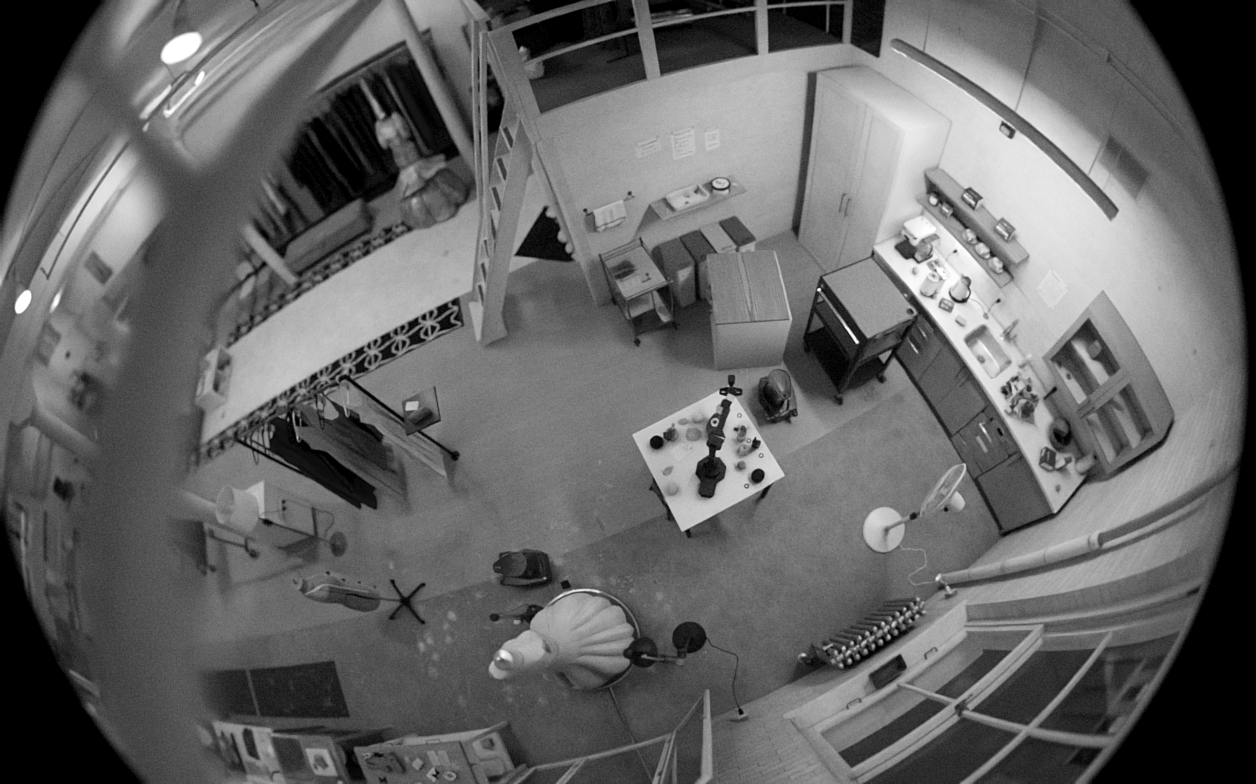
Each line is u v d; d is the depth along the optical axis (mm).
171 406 169
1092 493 1767
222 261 253
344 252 6520
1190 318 859
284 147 385
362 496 3813
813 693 2233
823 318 3488
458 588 3593
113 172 2257
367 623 3508
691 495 2955
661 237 4326
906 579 2901
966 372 2866
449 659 3258
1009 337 2714
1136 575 655
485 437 4309
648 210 3980
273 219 6705
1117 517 1166
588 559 3559
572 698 2968
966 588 2331
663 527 3584
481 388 4603
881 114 2567
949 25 1869
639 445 3204
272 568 3941
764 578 3208
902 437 3498
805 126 3675
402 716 2986
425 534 3904
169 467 154
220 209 249
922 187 3008
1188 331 896
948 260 3230
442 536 3869
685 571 3367
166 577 121
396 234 6368
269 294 6575
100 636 61
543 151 3115
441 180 5941
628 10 3314
